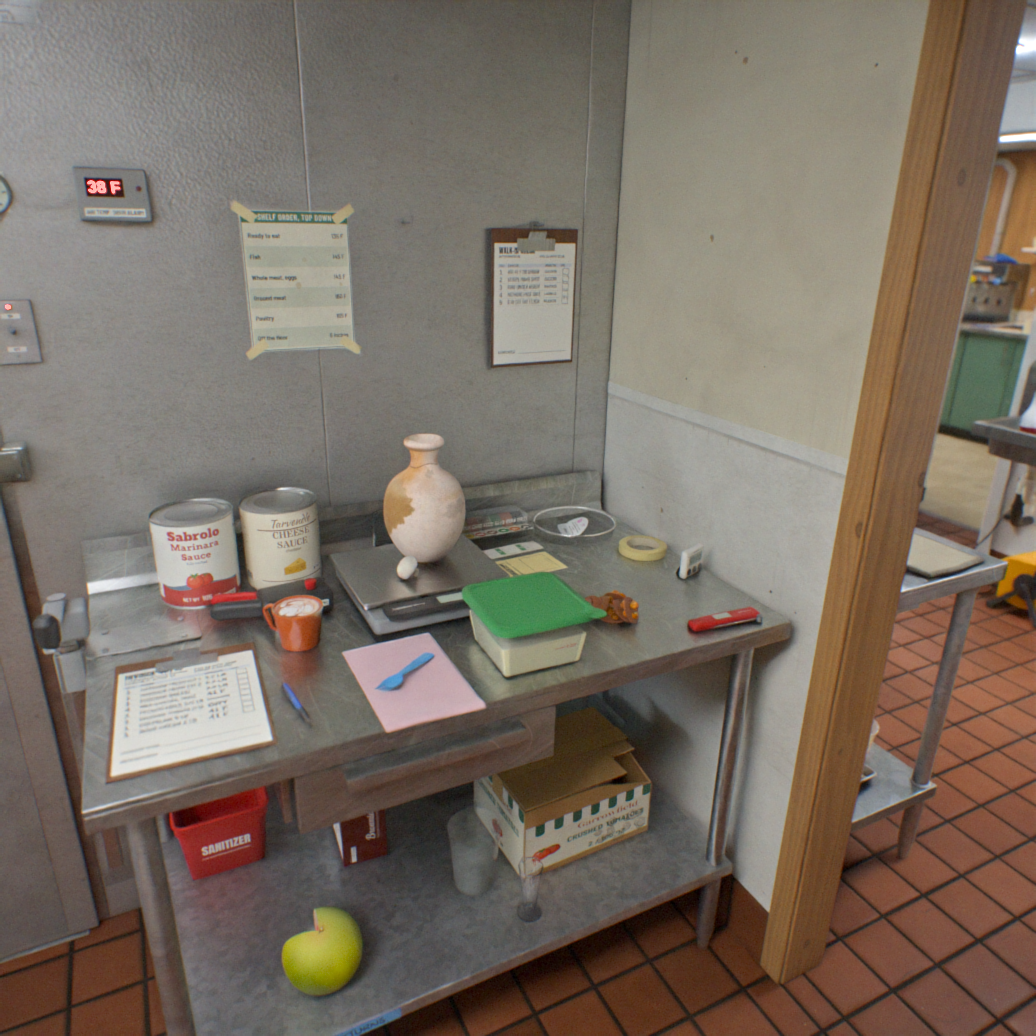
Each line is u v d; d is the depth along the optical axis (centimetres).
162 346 155.8
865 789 203.5
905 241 122.7
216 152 149.0
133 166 143.8
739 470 166.1
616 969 181.0
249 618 150.2
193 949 153.5
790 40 138.3
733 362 163.0
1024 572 343.3
